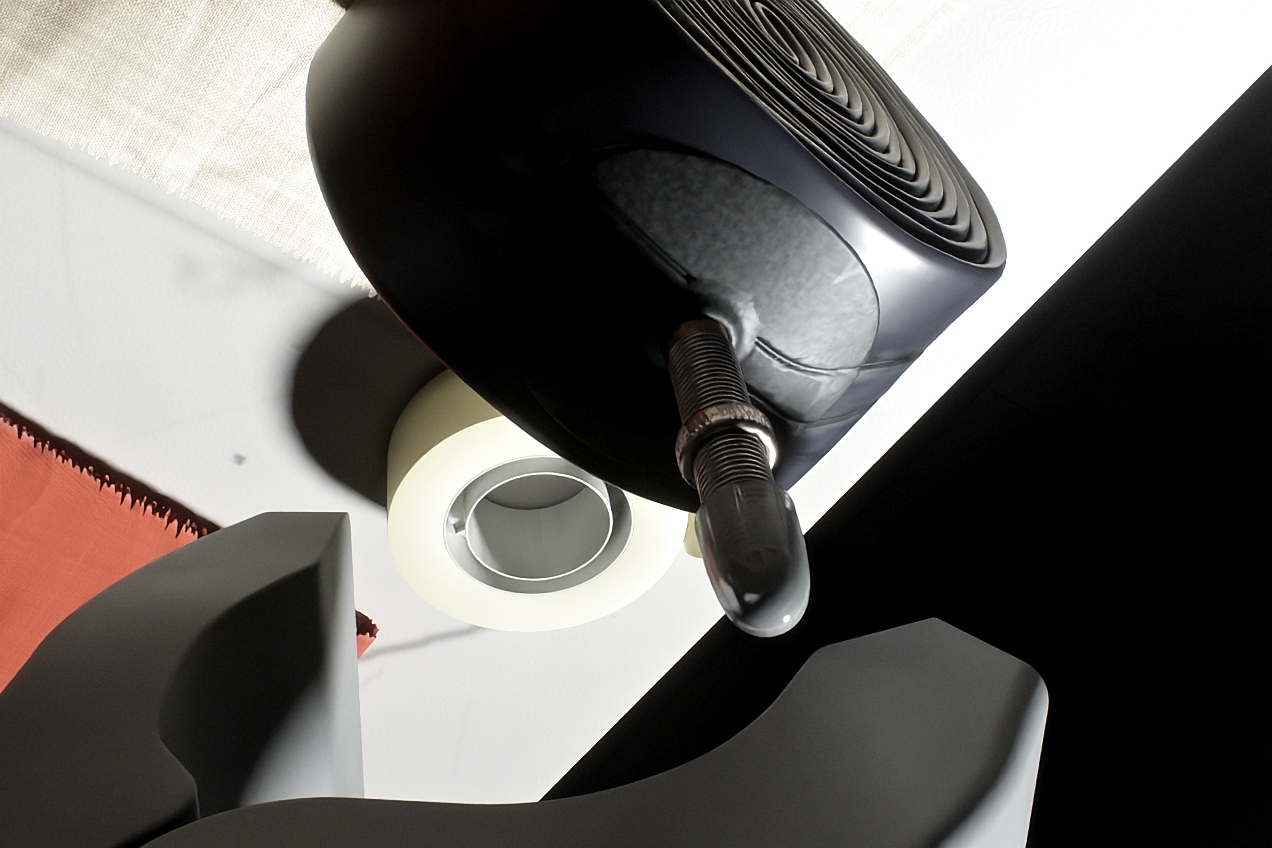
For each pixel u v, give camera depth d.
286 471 0.289
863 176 0.173
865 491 1.326
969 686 0.173
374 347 0.274
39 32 0.230
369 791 0.349
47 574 0.286
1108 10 0.251
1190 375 1.289
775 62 0.184
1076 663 1.502
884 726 0.158
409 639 0.320
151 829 0.135
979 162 0.265
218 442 0.283
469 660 0.326
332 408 0.281
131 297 0.261
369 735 0.337
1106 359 1.267
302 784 0.196
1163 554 1.421
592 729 0.345
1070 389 1.283
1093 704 1.545
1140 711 1.561
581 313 0.173
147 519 0.282
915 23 0.247
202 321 0.266
